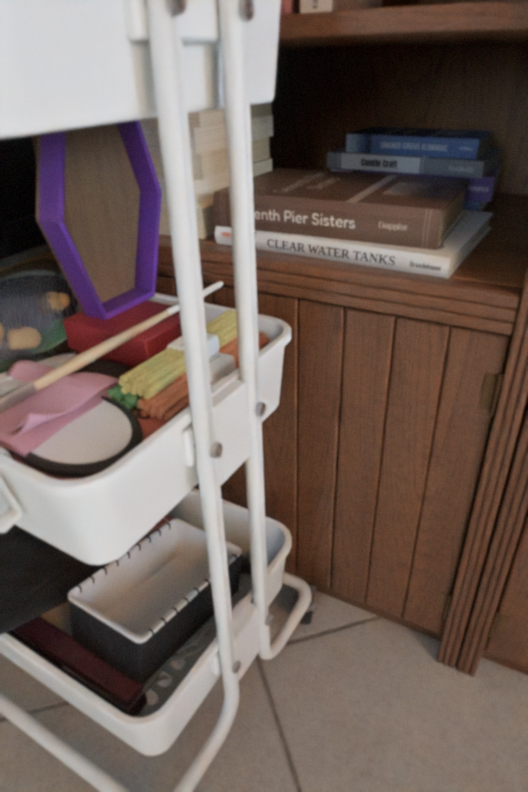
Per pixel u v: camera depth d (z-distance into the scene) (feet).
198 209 2.060
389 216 1.713
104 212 1.803
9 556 2.152
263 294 1.973
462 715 2.215
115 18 0.883
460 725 2.181
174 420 1.293
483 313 1.602
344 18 1.501
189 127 1.956
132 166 1.849
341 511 2.295
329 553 2.457
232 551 2.168
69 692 1.801
